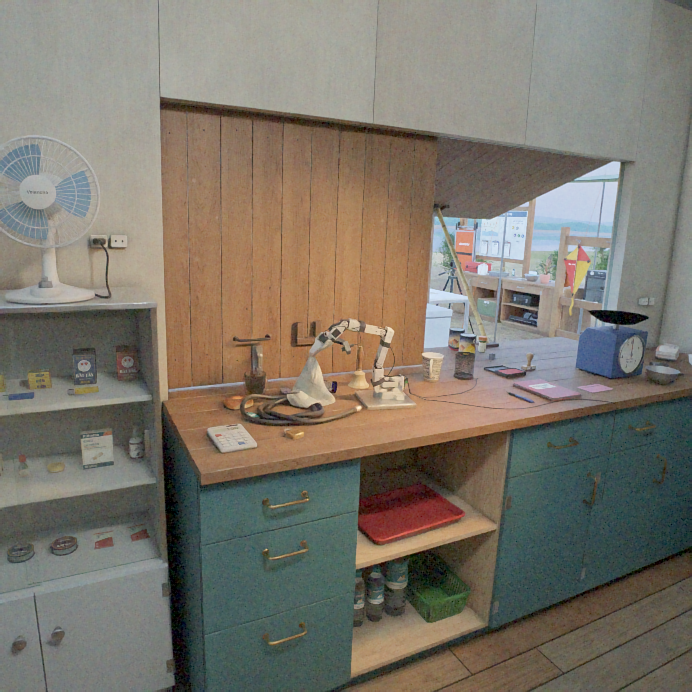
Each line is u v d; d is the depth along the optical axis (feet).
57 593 4.949
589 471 7.012
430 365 7.152
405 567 6.729
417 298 7.909
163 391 6.200
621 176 9.232
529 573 6.886
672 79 8.992
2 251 5.203
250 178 6.466
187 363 6.579
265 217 6.647
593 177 24.678
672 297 9.958
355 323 6.161
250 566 4.995
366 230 7.309
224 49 5.741
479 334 26.984
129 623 5.332
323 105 6.362
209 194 6.290
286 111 6.180
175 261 6.272
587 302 19.310
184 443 5.076
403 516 6.609
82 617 5.102
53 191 4.401
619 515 7.543
